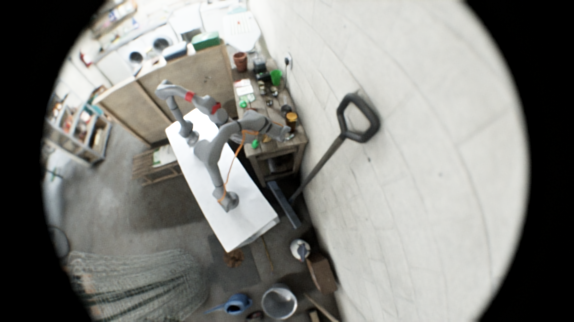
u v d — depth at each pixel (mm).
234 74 1213
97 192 1589
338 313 1243
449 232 216
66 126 1048
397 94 282
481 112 128
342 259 889
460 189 189
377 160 413
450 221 213
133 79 983
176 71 1167
